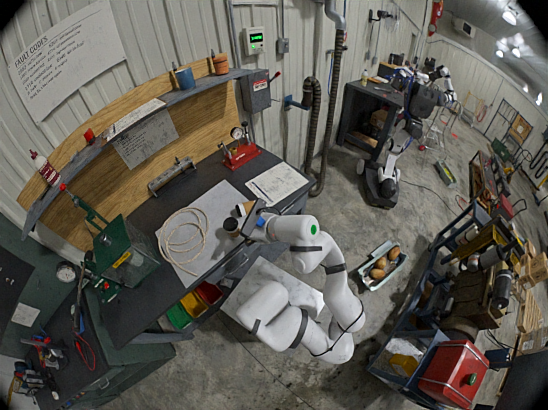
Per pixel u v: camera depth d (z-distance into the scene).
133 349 0.749
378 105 2.830
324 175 2.078
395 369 0.825
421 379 0.455
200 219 0.874
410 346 0.921
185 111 0.835
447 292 1.027
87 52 0.273
